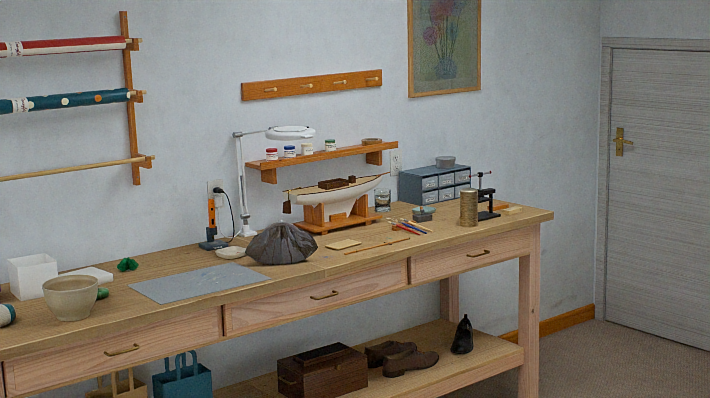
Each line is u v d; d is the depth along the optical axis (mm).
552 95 4837
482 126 4557
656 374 4539
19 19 3136
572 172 5029
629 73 4893
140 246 3533
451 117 4421
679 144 4728
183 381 3341
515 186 4768
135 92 3339
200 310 3021
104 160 3394
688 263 4793
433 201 4196
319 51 3902
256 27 3700
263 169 3681
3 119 3153
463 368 3915
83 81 3302
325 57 3925
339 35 3952
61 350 2751
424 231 3725
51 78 3231
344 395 3691
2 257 3220
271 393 3729
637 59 4842
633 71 4872
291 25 3798
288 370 3649
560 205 5009
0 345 2641
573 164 5024
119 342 2860
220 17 3596
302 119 3900
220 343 3817
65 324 2794
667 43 4675
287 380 3667
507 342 4183
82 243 3390
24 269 3007
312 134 3367
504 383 4489
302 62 3858
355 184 3821
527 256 4018
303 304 3272
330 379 3644
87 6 3271
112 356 2853
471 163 4549
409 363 3878
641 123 4883
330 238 3663
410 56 4186
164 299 2985
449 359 4013
